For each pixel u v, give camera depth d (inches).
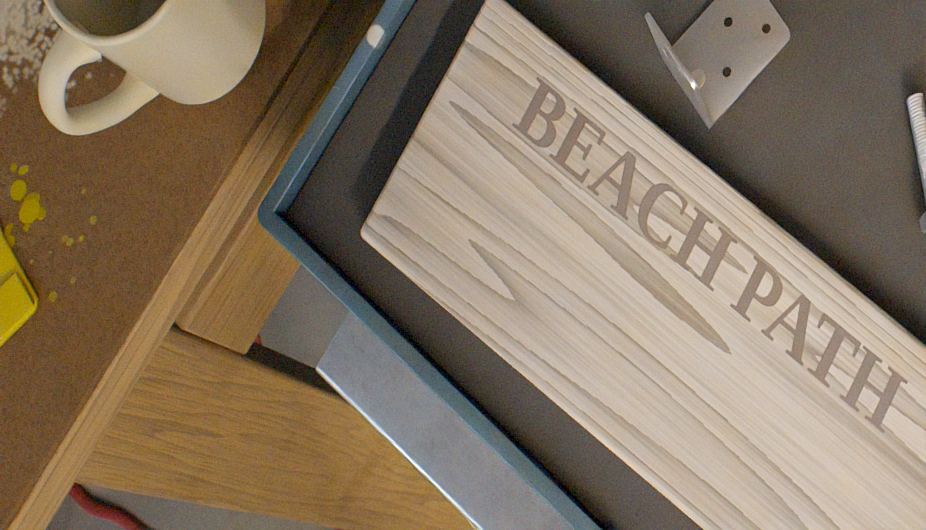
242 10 30.94
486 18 29.89
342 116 30.25
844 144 30.19
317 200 29.95
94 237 31.41
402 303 29.59
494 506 30.14
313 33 32.33
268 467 42.76
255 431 40.95
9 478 30.51
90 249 31.36
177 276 31.83
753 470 28.33
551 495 28.54
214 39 30.21
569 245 29.08
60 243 31.38
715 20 30.53
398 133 30.20
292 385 41.71
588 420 28.48
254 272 36.86
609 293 28.92
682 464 28.34
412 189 29.27
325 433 45.29
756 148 30.17
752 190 30.02
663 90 30.38
